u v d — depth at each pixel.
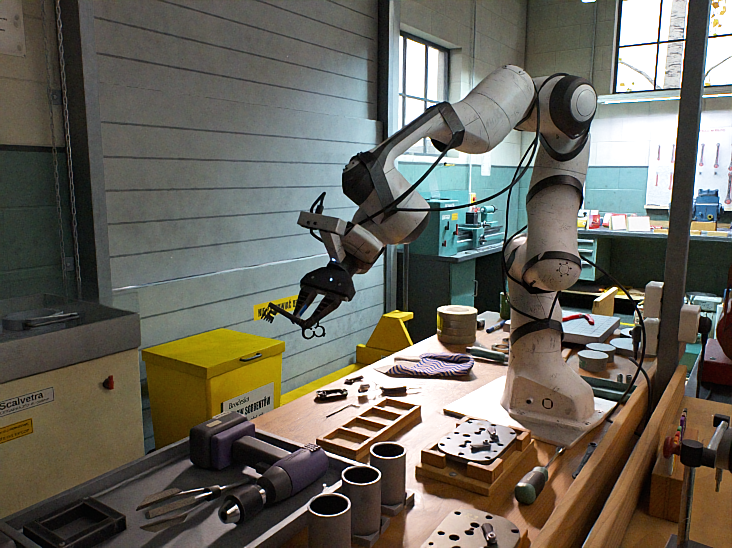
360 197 1.045
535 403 1.272
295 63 3.561
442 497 0.978
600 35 6.291
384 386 1.446
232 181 3.169
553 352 1.277
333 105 3.899
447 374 1.556
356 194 1.043
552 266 1.167
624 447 1.140
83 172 2.460
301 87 3.625
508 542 0.822
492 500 0.969
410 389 1.471
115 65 2.611
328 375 3.900
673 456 0.838
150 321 2.766
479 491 0.986
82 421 1.964
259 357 2.629
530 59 6.736
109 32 2.574
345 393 1.413
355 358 4.213
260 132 3.305
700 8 1.220
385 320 4.004
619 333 2.005
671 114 6.015
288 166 3.520
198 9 2.945
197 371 2.417
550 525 0.780
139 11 2.682
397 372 1.574
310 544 0.783
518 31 6.535
